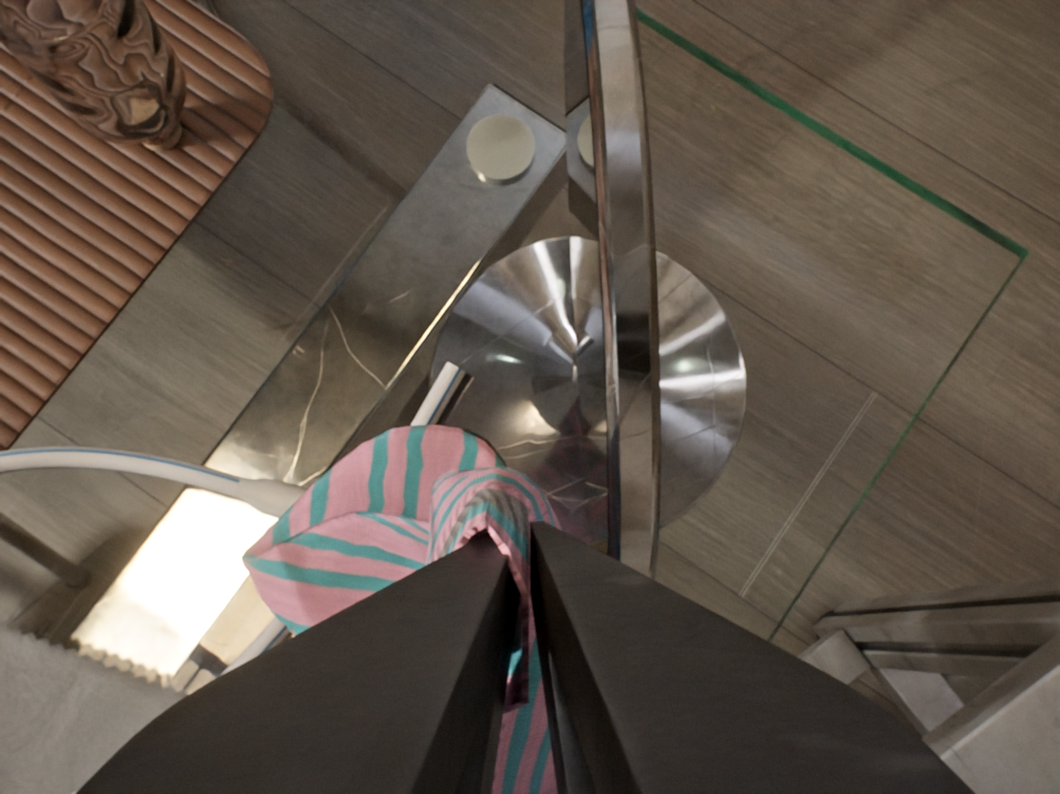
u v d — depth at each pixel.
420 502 0.428
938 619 0.777
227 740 0.083
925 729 1.003
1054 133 1.239
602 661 0.098
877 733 0.084
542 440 0.429
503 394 0.433
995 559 1.163
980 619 0.700
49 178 0.460
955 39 1.259
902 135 1.242
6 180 0.460
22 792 0.422
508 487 0.147
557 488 0.428
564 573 0.122
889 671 1.009
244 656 0.422
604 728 0.092
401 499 0.427
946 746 0.528
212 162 0.460
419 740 0.084
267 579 0.411
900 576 1.161
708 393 0.434
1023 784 0.518
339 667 0.096
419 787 0.080
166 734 0.084
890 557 1.164
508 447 0.430
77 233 0.456
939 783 0.077
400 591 0.115
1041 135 1.239
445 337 0.442
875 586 1.160
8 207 0.458
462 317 0.443
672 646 0.101
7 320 0.450
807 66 1.257
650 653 0.099
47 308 0.450
